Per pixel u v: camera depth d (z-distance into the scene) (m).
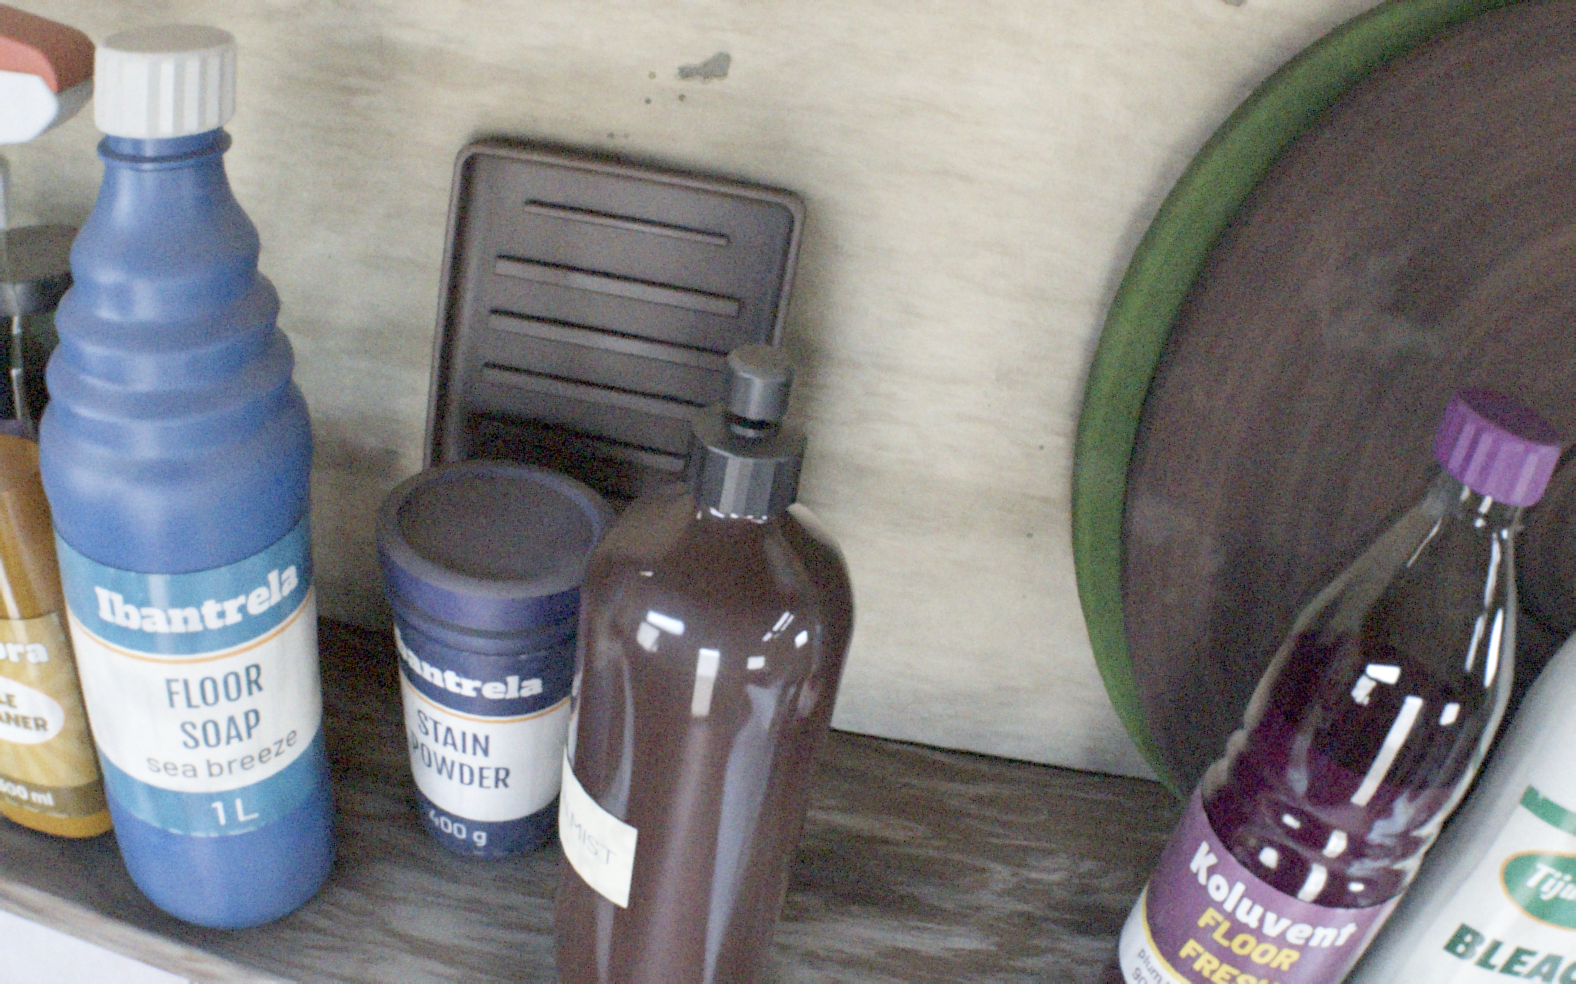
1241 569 0.408
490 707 0.396
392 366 0.486
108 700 0.336
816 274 0.452
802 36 0.412
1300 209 0.361
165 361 0.291
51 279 0.399
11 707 0.364
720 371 0.455
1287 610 0.412
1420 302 0.367
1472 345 0.371
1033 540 0.495
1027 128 0.419
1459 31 0.341
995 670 0.526
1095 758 0.545
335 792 0.459
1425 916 0.382
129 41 0.273
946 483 0.487
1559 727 0.336
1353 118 0.350
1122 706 0.461
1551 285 0.360
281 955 0.385
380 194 0.452
